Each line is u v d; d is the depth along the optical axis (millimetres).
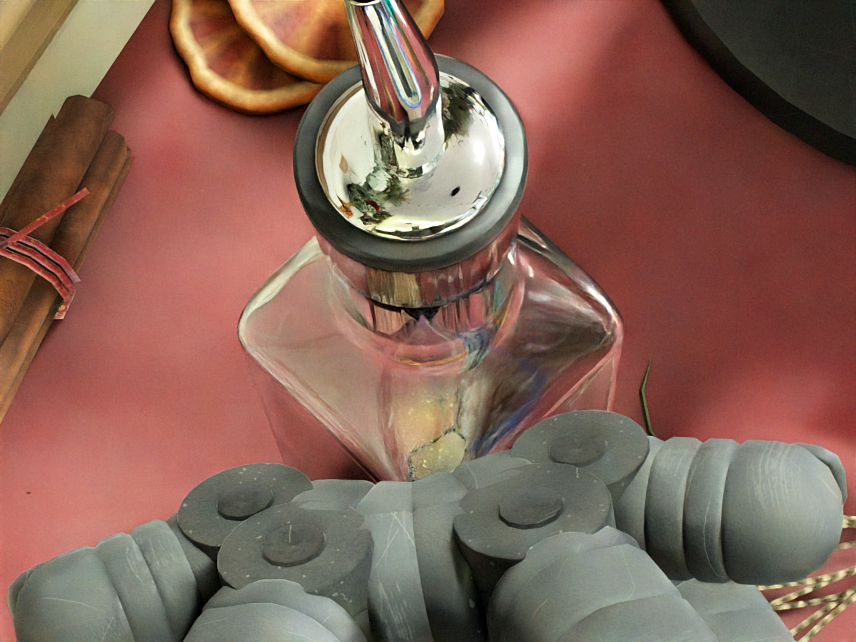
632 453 255
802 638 512
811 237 549
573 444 258
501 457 260
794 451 251
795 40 554
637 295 548
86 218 551
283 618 241
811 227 549
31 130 576
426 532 250
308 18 566
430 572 249
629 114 563
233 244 561
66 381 553
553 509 247
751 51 555
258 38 563
